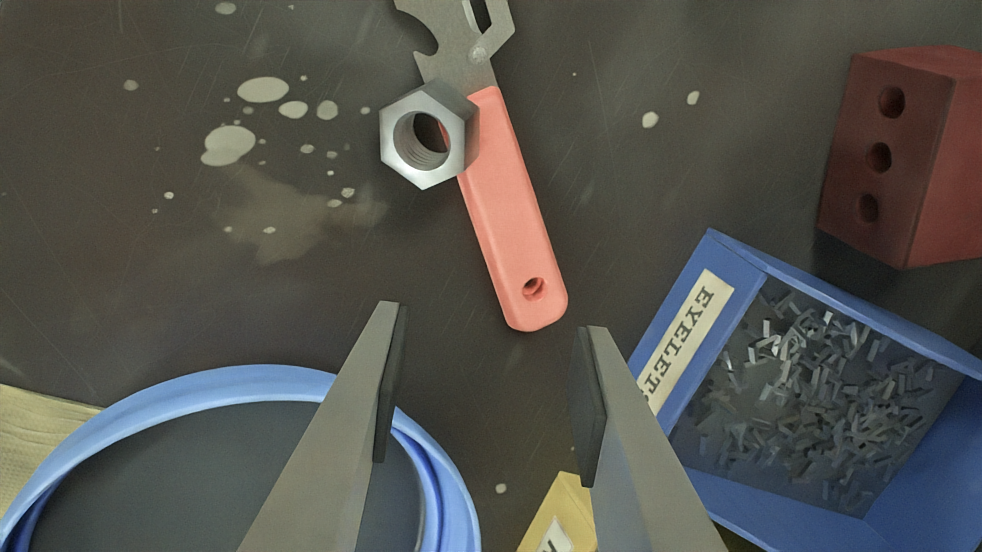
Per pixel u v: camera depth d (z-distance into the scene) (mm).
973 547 391
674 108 340
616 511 124
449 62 296
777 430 391
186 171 290
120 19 266
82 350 303
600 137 334
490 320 352
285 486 106
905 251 339
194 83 280
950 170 328
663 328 370
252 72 284
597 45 319
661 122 340
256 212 303
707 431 379
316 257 317
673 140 345
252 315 318
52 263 288
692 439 378
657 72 331
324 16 284
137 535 331
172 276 303
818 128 365
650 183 350
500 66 310
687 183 356
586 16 313
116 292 299
